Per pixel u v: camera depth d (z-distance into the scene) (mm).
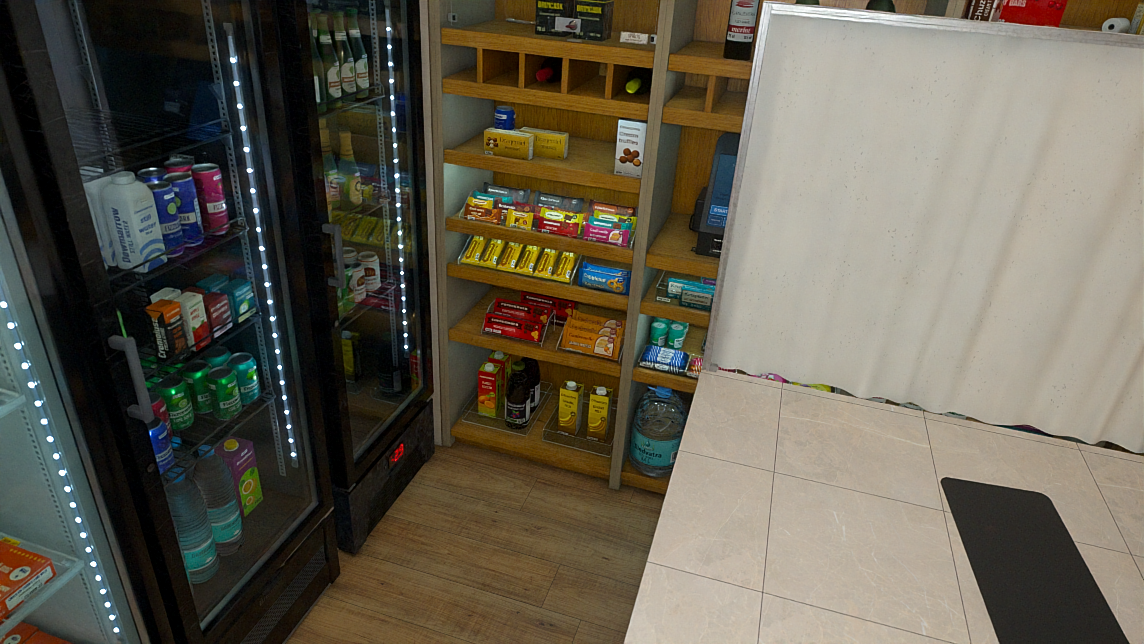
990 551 1456
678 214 2543
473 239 2517
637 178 2140
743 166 1718
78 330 1188
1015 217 1629
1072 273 1649
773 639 1248
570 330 2499
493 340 2540
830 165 1709
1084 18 1978
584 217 2344
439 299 2527
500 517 2525
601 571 2344
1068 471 1701
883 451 1724
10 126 1023
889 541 1468
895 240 1731
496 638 2104
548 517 2539
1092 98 1502
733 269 1883
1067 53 1469
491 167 2254
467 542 2416
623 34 2006
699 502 1533
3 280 1121
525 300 2678
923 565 1417
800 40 1601
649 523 2544
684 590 1328
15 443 1309
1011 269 1693
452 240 2470
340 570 2283
